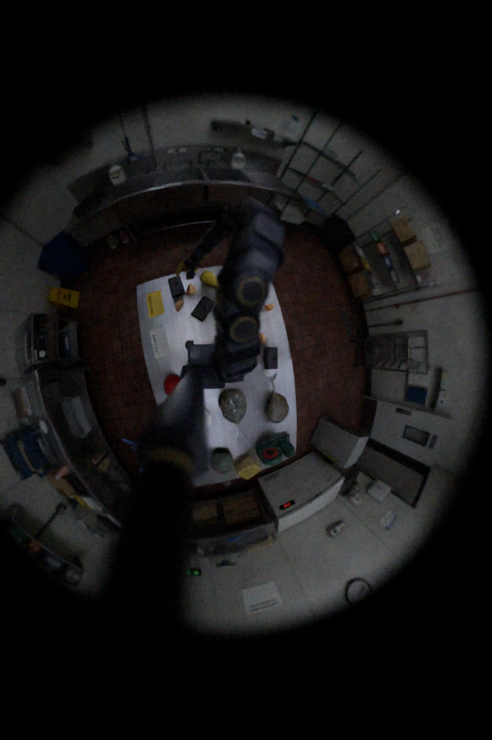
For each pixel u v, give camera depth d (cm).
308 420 178.1
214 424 65.4
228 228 22.1
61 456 49.4
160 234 131.4
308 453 185.7
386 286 101.2
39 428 42.4
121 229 109.3
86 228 68.8
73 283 113.6
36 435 40.6
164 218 125.2
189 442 7.4
